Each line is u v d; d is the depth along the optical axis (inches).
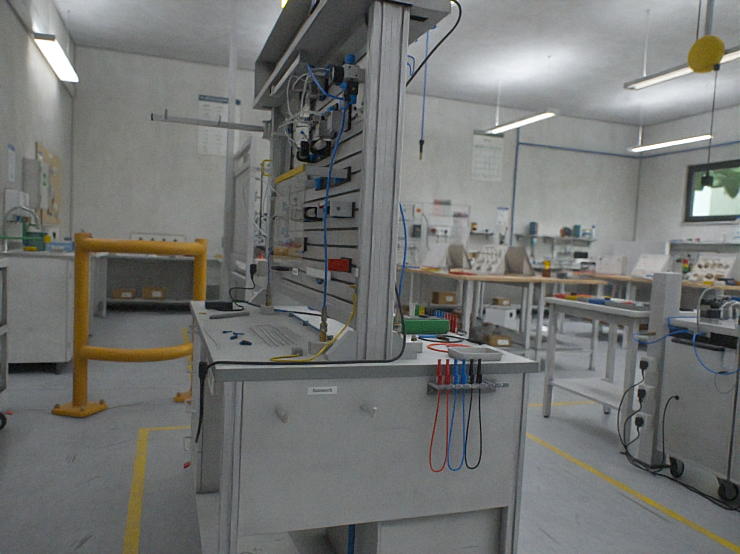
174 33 286.55
